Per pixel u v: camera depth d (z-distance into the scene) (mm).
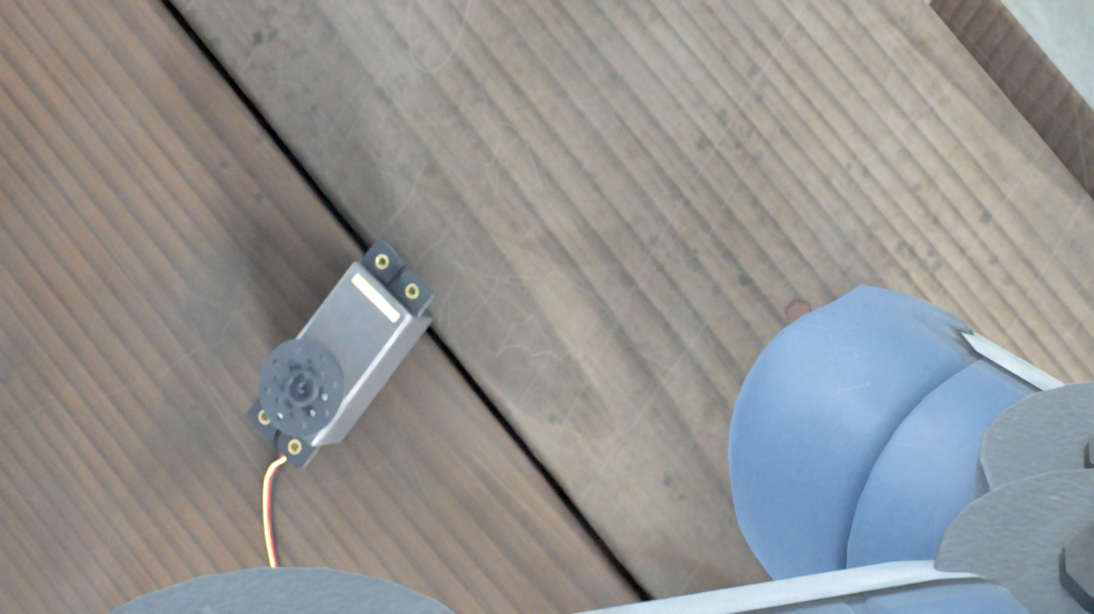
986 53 601
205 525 599
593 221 589
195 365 601
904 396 120
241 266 600
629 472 586
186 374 601
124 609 79
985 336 576
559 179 590
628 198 588
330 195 598
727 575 583
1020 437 113
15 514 606
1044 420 114
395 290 566
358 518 595
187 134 602
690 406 585
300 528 596
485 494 591
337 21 598
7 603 606
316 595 80
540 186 591
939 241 578
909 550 115
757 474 125
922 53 579
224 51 601
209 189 601
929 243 578
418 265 594
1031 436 113
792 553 124
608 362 588
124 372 603
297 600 80
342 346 561
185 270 601
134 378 603
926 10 580
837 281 581
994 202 577
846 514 120
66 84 606
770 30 584
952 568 83
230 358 600
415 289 594
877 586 81
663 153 587
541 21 591
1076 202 574
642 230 587
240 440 599
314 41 599
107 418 603
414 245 594
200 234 601
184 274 602
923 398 120
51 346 605
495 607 590
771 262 583
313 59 598
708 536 584
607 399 587
